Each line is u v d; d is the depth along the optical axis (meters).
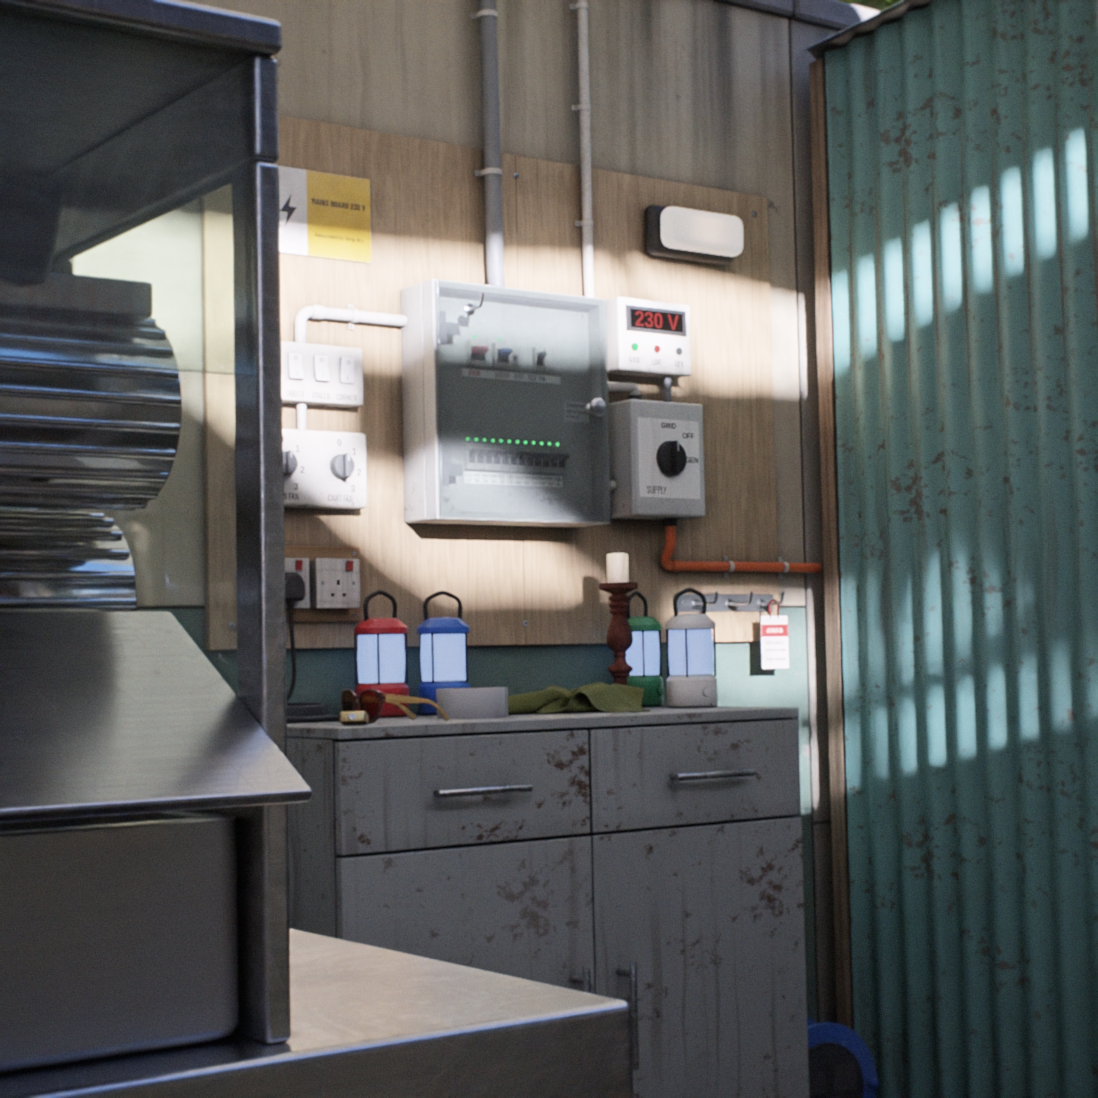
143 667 0.794
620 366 3.607
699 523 3.779
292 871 2.876
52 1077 0.720
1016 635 3.515
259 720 0.780
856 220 3.868
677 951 3.116
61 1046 0.734
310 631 3.252
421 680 3.329
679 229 3.691
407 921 2.819
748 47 3.957
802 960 3.277
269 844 0.776
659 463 3.598
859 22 3.828
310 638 3.251
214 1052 0.760
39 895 0.732
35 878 0.732
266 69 0.796
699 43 3.878
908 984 3.717
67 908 0.738
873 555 3.819
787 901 3.265
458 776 2.886
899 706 3.748
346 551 3.289
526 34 3.620
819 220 3.951
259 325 0.788
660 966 3.094
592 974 3.012
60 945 0.736
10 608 0.835
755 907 3.221
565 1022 0.833
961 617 3.627
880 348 3.831
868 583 3.822
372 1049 0.776
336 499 3.243
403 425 3.380
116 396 0.814
